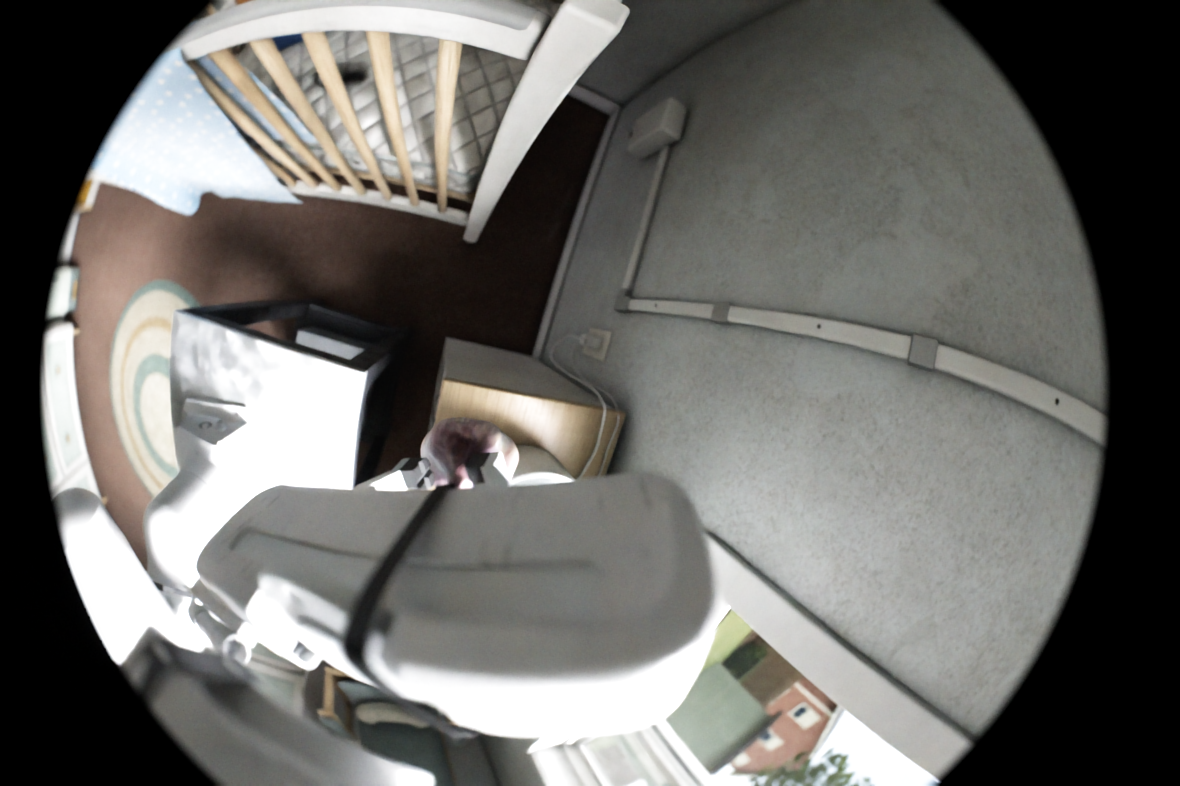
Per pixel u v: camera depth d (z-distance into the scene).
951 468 0.119
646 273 0.600
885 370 0.199
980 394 0.099
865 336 0.213
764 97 0.317
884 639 0.118
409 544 0.062
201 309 0.225
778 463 0.299
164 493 0.096
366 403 0.746
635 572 0.057
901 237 0.171
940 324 0.141
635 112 0.769
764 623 0.235
